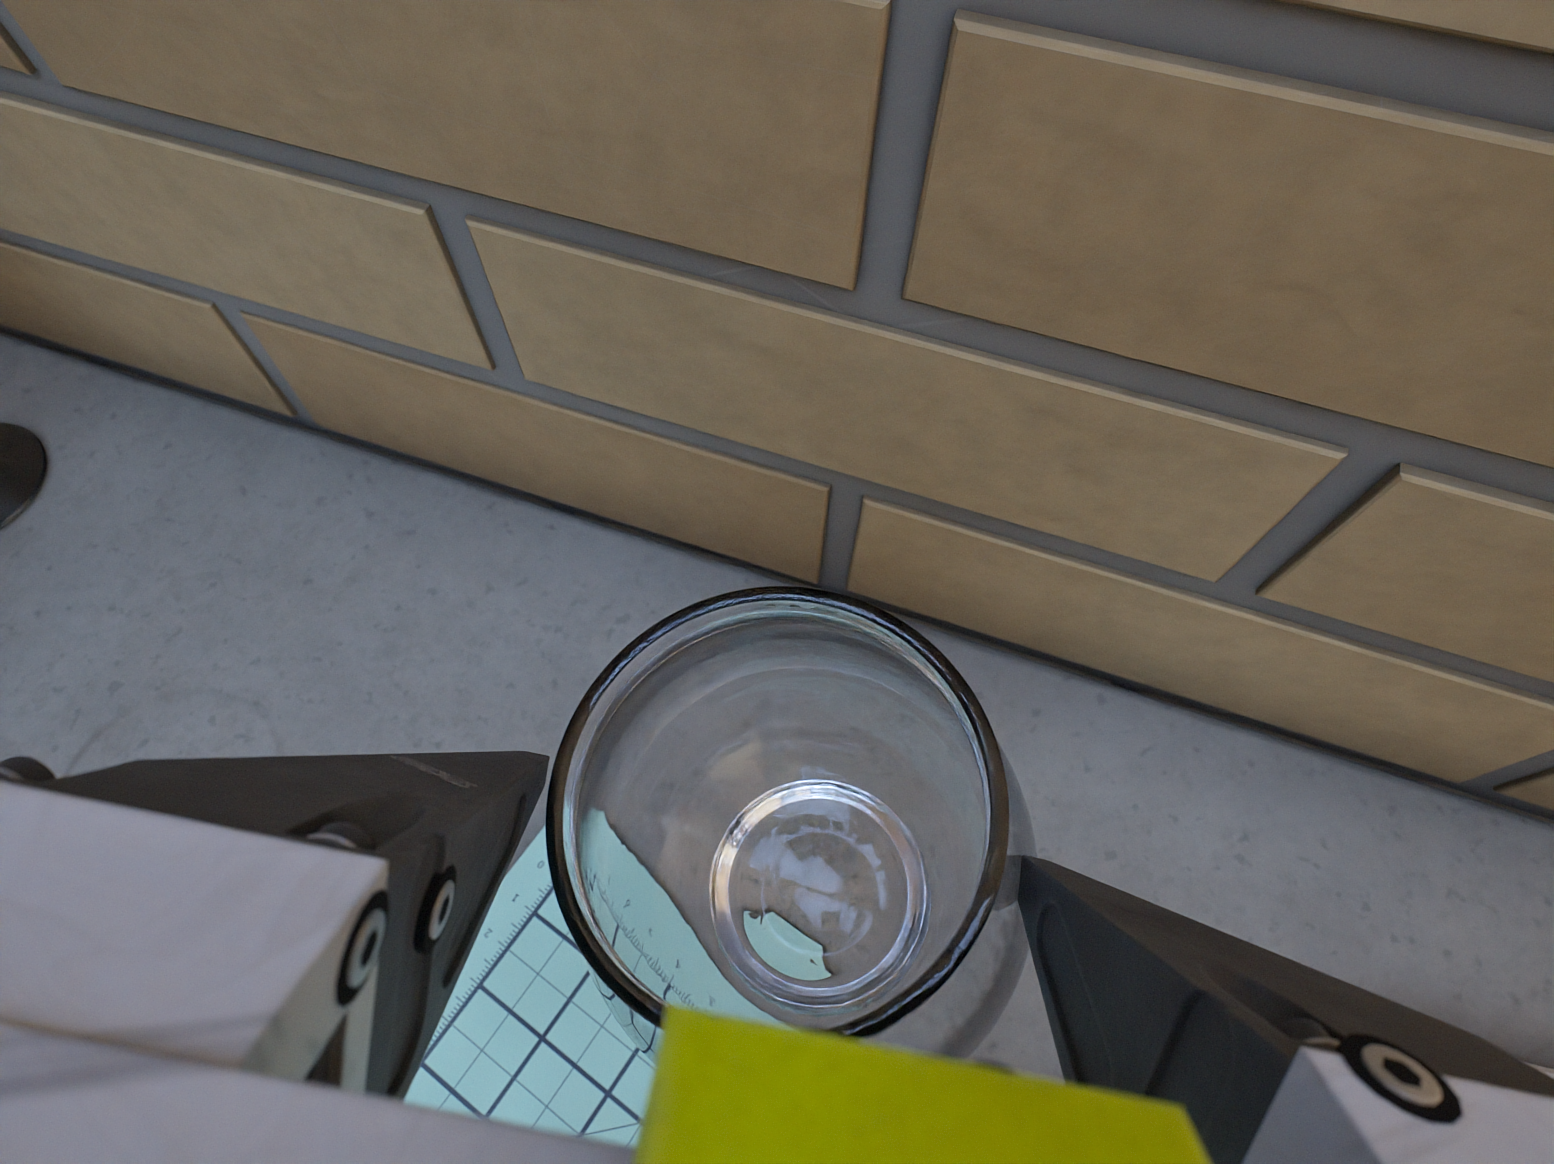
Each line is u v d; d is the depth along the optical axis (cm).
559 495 34.8
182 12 20.0
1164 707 31.7
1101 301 18.3
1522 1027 27.1
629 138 18.7
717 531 32.8
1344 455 19.7
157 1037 5.1
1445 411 17.8
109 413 37.4
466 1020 26.9
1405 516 20.4
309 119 21.5
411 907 8.1
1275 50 13.6
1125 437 21.5
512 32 17.5
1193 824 29.8
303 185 23.8
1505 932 28.3
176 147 24.3
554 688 31.9
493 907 28.4
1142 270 17.3
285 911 6.2
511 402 30.2
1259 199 15.3
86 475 36.0
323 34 19.1
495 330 27.1
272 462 36.3
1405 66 13.2
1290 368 18.2
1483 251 14.8
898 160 17.4
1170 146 15.0
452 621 33.1
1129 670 31.4
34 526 34.9
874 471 26.3
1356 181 14.5
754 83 16.7
